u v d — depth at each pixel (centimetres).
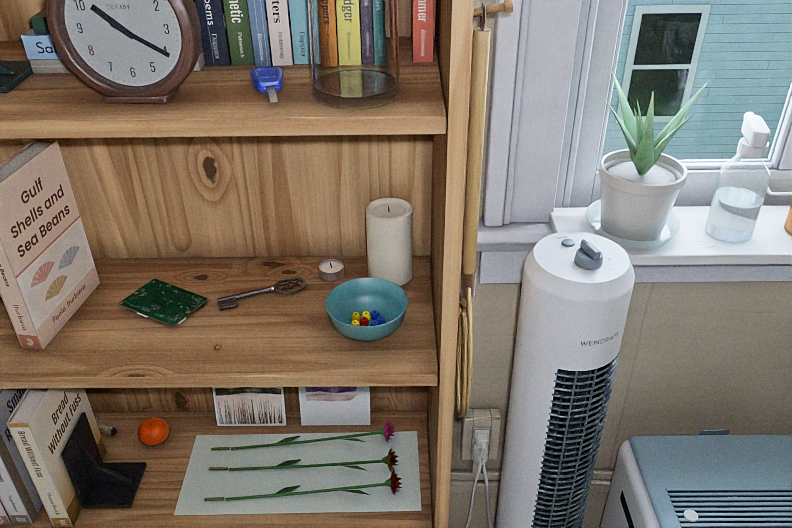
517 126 101.4
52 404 105.9
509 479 106.9
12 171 87.4
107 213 109.0
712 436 117.9
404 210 102.1
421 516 113.0
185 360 92.7
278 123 70.8
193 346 95.0
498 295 121.5
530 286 87.3
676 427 139.4
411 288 105.4
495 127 100.6
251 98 75.0
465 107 69.1
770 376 131.6
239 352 93.9
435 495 102.9
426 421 130.0
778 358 129.1
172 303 102.1
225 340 96.0
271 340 95.8
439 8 82.8
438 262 89.6
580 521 109.7
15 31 93.5
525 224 110.7
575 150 106.5
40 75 82.2
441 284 83.5
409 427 128.8
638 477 113.1
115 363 92.4
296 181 105.7
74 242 100.2
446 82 71.8
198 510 114.5
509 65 95.6
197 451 124.7
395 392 129.9
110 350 94.6
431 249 109.1
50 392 105.3
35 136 71.8
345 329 91.7
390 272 103.9
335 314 97.0
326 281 107.2
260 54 82.9
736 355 128.8
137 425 130.2
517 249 113.1
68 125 71.1
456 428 139.8
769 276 116.6
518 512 108.0
